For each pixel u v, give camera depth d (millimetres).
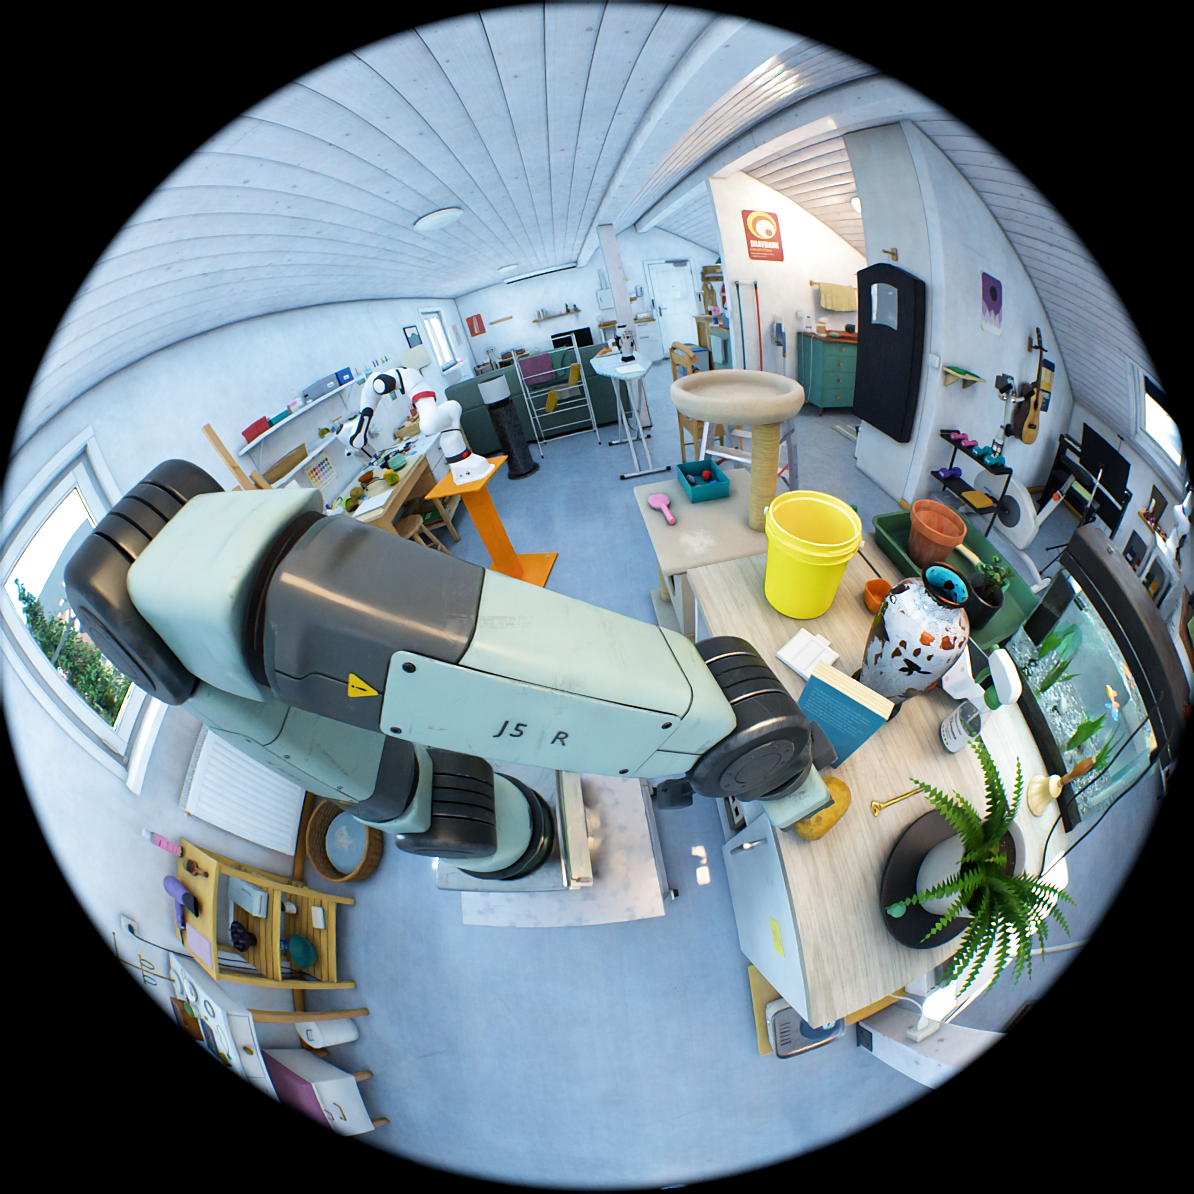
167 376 628
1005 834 183
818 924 293
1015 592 495
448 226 1374
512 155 694
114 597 50
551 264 4276
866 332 1546
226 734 129
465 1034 560
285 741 148
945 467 1660
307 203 433
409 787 257
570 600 156
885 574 674
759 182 1664
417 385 1336
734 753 151
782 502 624
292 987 399
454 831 294
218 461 1089
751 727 149
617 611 1876
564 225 2101
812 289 2513
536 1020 627
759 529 1108
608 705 123
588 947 837
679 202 2586
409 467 2038
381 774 231
